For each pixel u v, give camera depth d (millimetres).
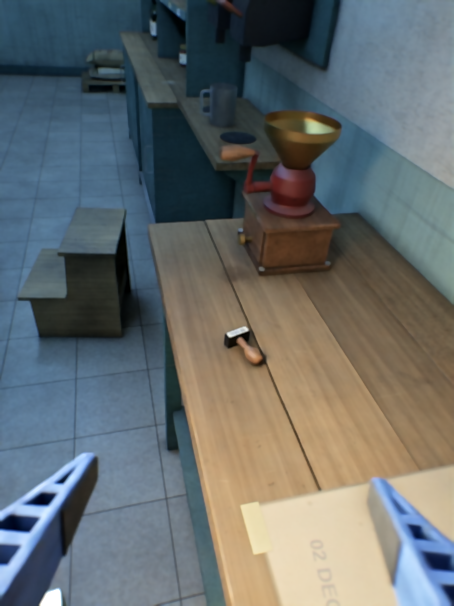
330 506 577
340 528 556
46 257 2169
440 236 971
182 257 1026
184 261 1014
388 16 1078
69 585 1286
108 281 1912
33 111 4786
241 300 911
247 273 991
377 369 780
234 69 2142
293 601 490
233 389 722
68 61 6049
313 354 799
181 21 2911
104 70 5575
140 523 1434
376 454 643
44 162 3716
